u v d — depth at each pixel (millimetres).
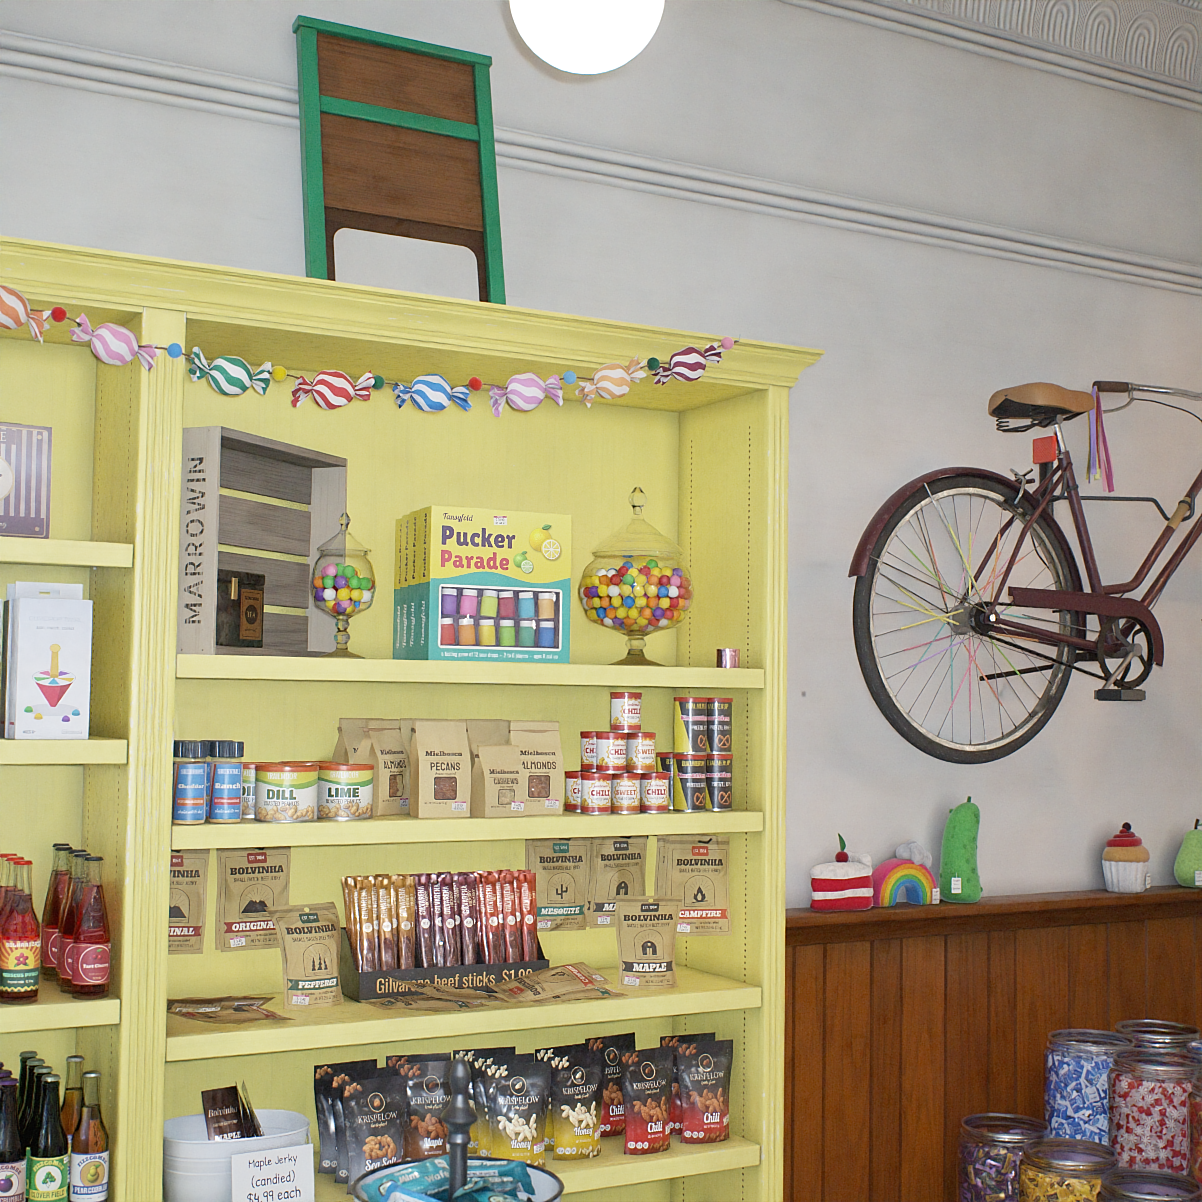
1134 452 4530
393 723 3235
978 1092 4136
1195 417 4653
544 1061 3333
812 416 4007
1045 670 4336
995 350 4302
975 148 4300
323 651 3285
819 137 4056
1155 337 4590
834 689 4003
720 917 3476
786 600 3461
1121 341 4525
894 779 4079
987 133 4323
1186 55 4645
